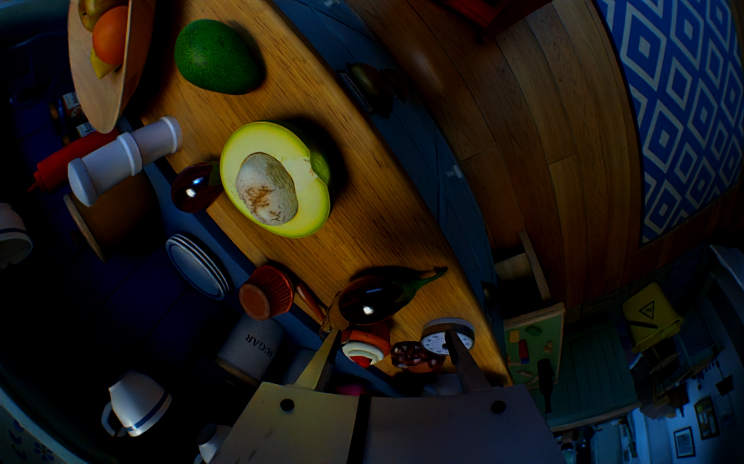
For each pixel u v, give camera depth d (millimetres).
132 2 61
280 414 70
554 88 633
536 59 595
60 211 182
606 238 893
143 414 122
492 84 733
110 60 108
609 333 1006
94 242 178
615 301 1097
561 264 1107
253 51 148
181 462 188
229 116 194
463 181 873
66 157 140
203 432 192
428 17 640
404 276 260
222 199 271
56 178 130
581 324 1293
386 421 69
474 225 669
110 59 107
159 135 193
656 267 793
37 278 120
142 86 189
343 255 266
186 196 201
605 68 461
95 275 228
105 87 158
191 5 119
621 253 891
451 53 710
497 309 577
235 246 320
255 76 145
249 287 267
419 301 280
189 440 237
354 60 309
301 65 151
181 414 257
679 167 436
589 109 606
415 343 341
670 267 722
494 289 436
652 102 395
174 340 319
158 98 197
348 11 588
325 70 154
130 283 285
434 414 69
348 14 581
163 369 275
